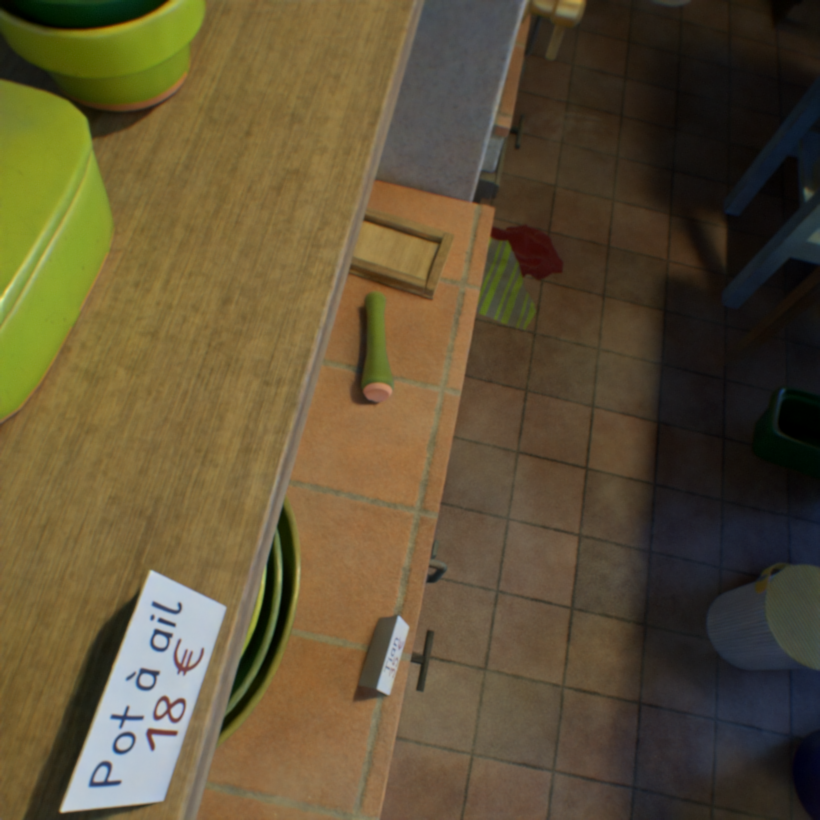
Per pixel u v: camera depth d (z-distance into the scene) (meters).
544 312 1.869
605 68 2.237
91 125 0.295
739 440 1.788
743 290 1.863
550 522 1.655
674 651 1.574
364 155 0.304
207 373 0.259
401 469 0.666
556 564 1.620
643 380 1.823
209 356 0.261
